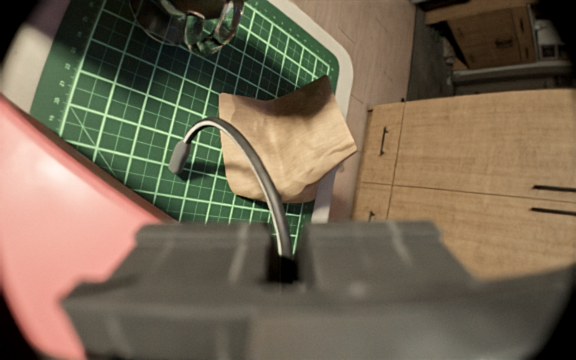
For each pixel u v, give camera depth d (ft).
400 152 4.919
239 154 0.834
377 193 5.091
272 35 0.942
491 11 6.433
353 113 5.404
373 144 5.364
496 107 3.867
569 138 3.066
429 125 4.617
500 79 8.854
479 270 3.638
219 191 0.847
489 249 3.603
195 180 0.790
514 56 7.892
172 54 0.713
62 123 0.554
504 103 3.788
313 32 1.101
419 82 7.701
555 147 3.199
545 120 3.337
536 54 7.341
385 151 5.144
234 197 0.886
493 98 3.917
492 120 3.884
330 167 0.823
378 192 5.080
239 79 0.866
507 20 6.522
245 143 0.464
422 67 7.819
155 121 0.700
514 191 3.510
